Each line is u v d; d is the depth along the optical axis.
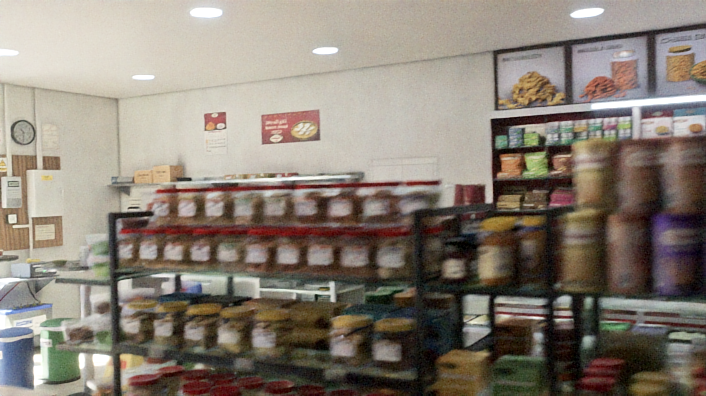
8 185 6.559
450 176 5.891
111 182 7.667
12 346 5.030
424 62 5.981
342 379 1.933
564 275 1.648
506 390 1.729
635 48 5.130
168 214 2.480
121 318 2.796
